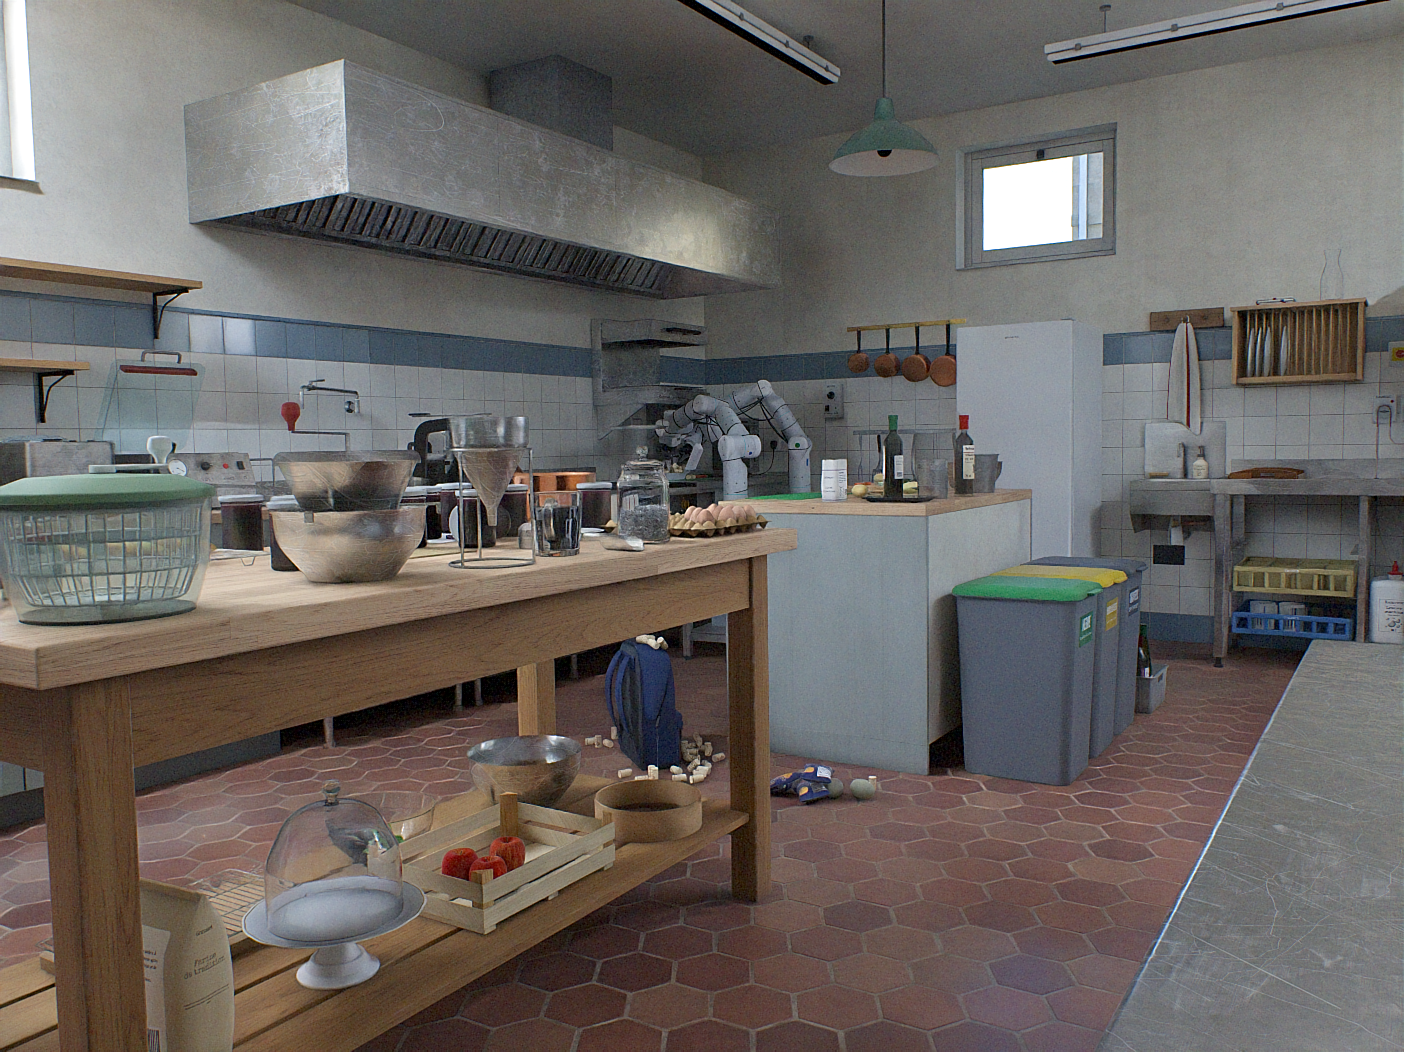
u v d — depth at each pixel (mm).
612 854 2390
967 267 6565
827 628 3906
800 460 6594
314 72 3974
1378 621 5075
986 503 4190
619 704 3844
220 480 3989
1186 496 5680
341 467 1731
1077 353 5756
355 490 1754
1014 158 6550
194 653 1402
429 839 2350
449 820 2708
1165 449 6060
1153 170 6020
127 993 1392
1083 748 3736
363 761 4033
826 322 7106
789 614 3983
